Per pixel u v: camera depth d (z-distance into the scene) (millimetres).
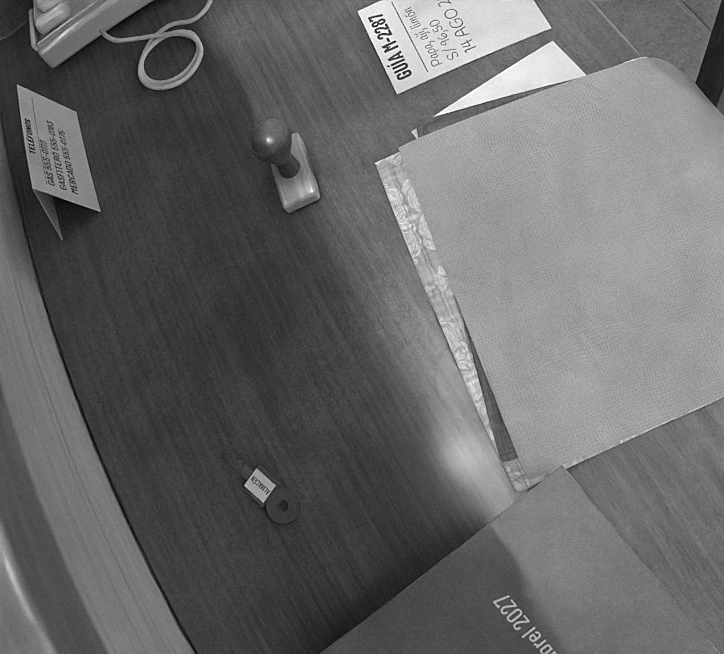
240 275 563
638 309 551
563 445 521
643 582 488
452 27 618
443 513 521
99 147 595
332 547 513
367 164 586
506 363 542
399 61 609
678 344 548
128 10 617
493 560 491
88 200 566
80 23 589
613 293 550
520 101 595
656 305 554
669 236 569
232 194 581
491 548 493
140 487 520
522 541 495
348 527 517
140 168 588
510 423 531
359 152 589
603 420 529
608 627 481
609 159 583
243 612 500
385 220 574
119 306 556
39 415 468
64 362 553
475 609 483
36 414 464
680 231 570
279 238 571
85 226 575
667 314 553
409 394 541
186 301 558
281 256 567
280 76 609
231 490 522
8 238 541
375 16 622
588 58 612
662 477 528
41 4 549
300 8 628
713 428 537
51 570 117
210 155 590
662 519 521
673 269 562
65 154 559
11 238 548
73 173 560
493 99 599
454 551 493
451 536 517
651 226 570
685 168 582
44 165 522
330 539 515
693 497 525
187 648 491
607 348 540
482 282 559
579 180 579
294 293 559
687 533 518
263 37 621
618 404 534
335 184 582
